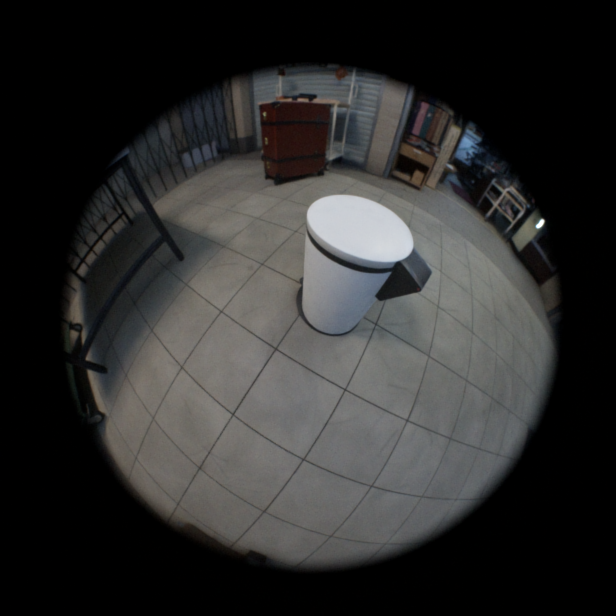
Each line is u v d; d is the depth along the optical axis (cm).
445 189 181.5
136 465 33.3
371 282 35.3
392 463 47.0
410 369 63.2
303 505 39.3
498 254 119.1
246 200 107.7
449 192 178.6
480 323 75.1
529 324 80.8
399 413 55.7
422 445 49.5
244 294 73.3
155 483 32.2
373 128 103.8
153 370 55.5
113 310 64.9
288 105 57.5
